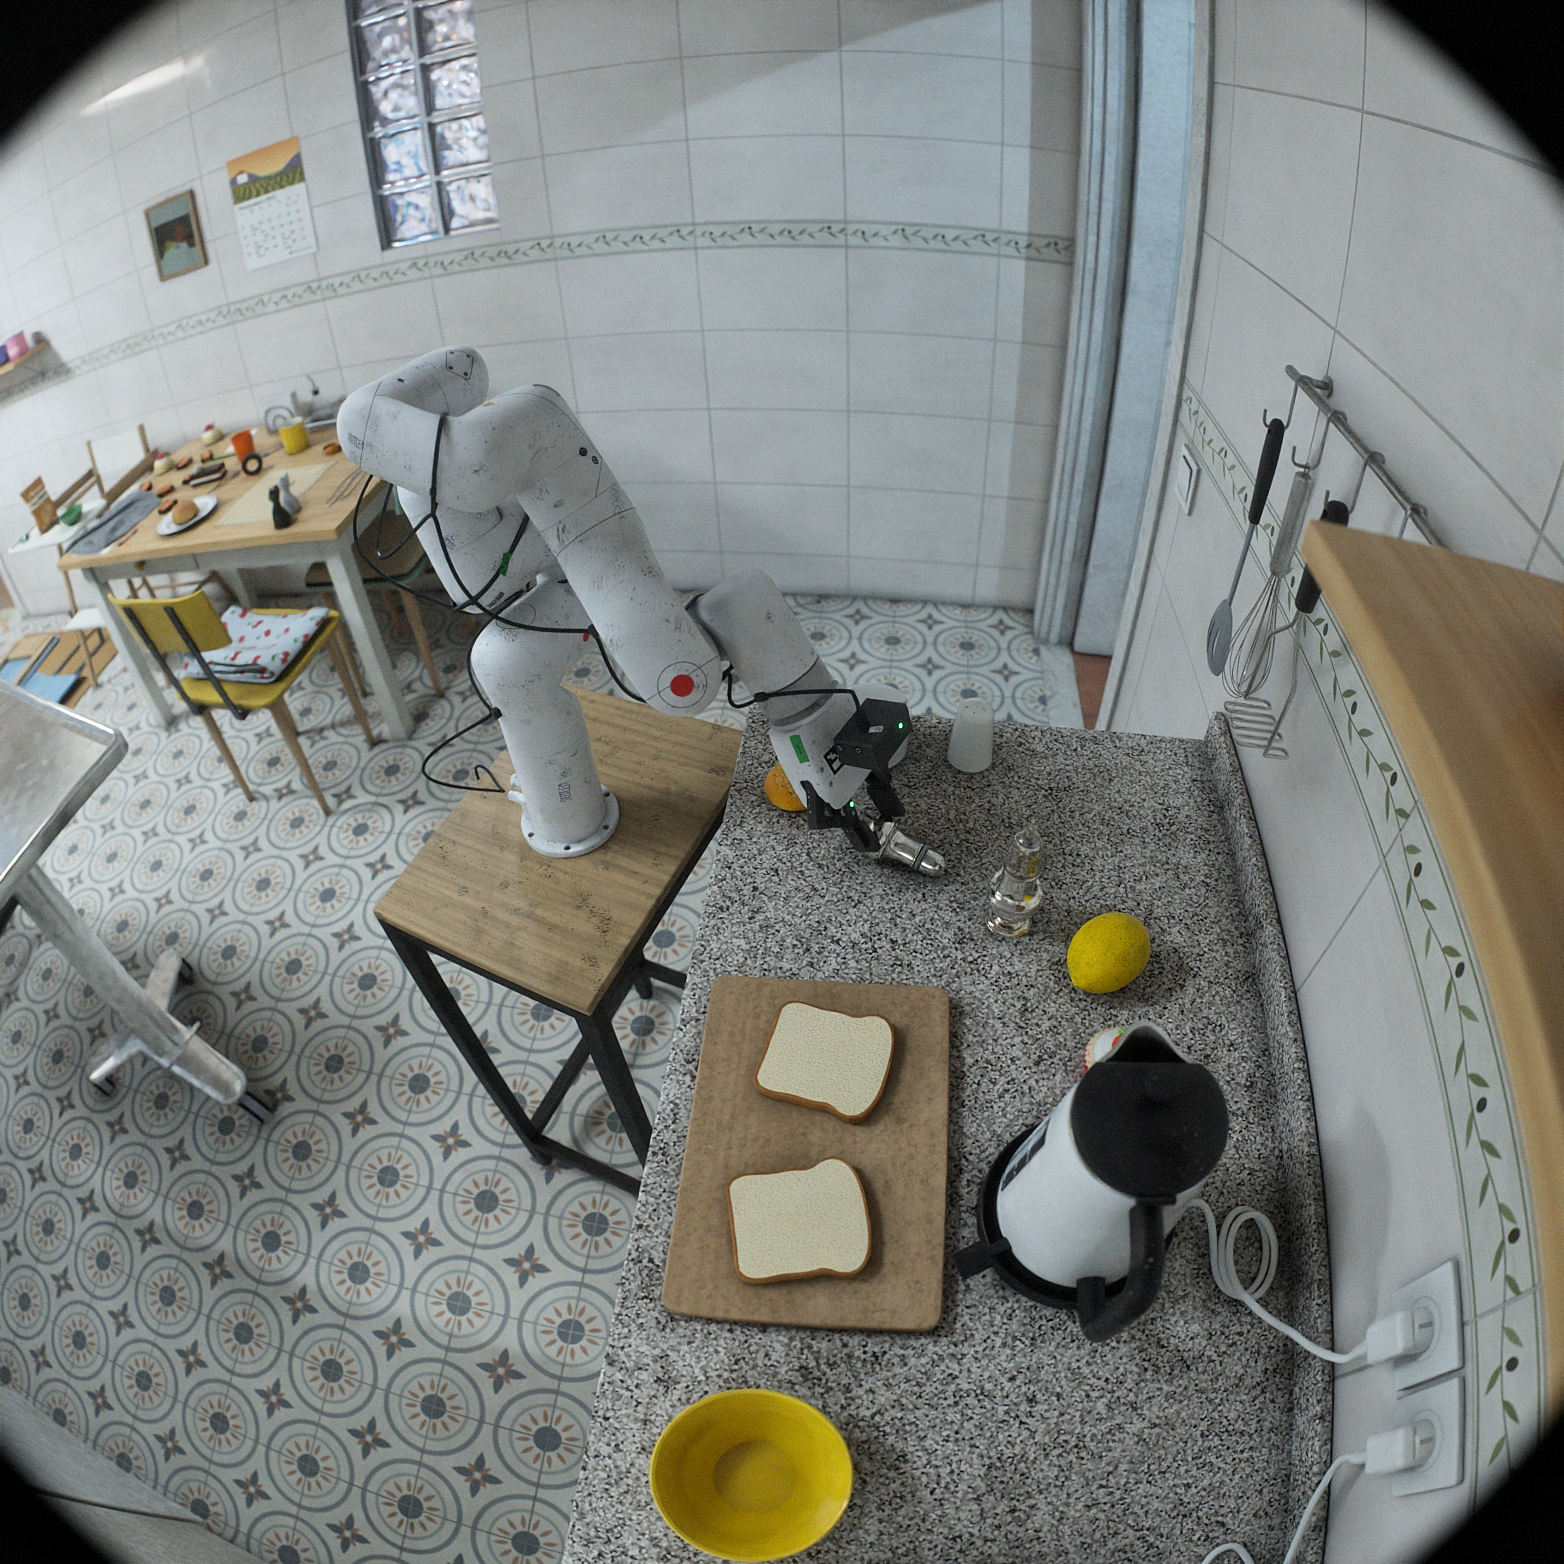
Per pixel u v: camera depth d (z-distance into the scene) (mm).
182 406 2571
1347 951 690
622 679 2667
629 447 2611
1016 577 2752
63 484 2837
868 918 949
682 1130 794
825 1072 798
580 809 1081
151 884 2189
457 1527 1129
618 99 1805
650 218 2066
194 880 2195
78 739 1200
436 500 718
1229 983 859
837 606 2870
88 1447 1005
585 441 751
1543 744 274
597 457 763
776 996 871
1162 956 890
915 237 2022
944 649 2699
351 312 2314
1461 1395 342
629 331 2328
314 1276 1467
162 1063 1684
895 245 2048
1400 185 479
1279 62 620
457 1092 1774
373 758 2493
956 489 2566
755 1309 660
